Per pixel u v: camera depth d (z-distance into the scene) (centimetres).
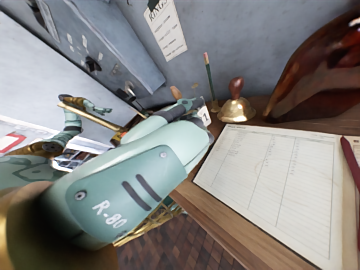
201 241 60.8
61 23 17.9
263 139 16.1
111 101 61.5
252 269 9.5
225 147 18.5
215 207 14.0
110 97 60.5
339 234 8.4
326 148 12.1
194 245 61.1
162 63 27.3
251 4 12.8
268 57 17.1
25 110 38.9
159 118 5.4
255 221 10.9
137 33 22.3
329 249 8.1
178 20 17.2
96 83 53.7
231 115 21.3
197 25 16.9
